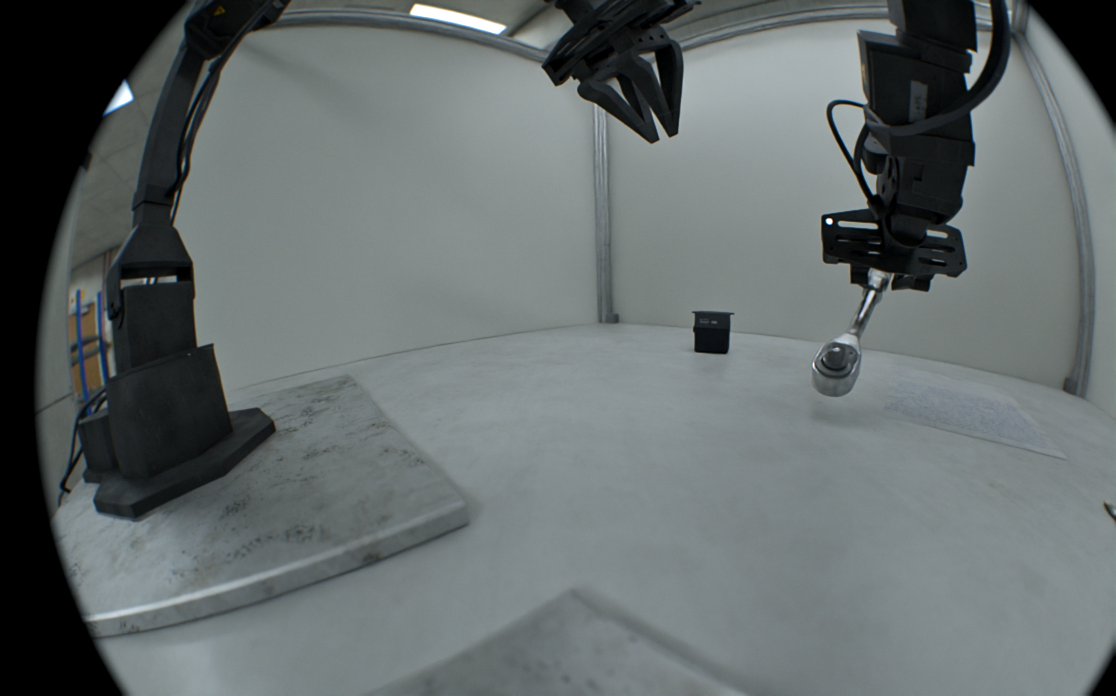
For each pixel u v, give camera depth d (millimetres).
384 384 397
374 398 337
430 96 551
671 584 109
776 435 226
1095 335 163
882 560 100
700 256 824
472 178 693
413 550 121
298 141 383
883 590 86
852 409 266
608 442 228
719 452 207
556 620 82
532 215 834
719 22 651
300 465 156
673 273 889
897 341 549
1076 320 214
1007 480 117
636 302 992
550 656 70
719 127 685
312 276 495
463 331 766
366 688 58
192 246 278
